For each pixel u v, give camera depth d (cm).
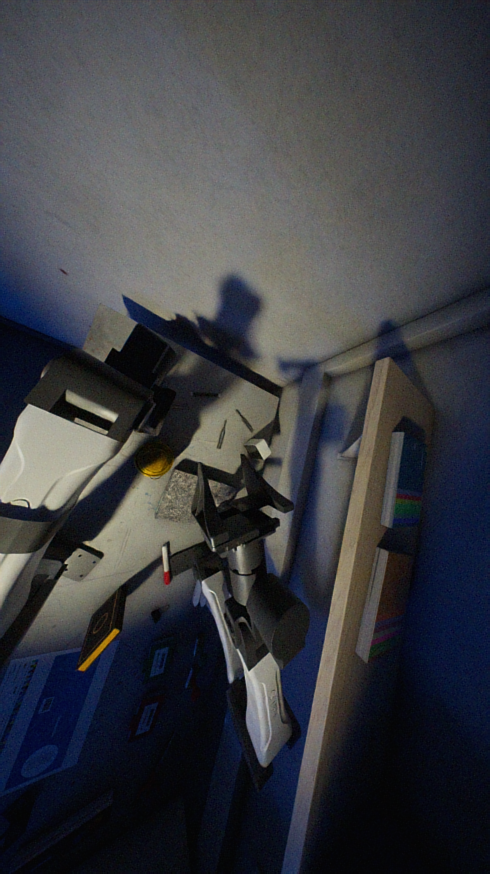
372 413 27.0
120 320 50.6
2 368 96.3
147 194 32.2
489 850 22.6
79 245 44.4
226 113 22.8
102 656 51.0
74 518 47.1
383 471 27.3
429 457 37.1
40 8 19.5
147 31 19.4
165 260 42.8
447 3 15.5
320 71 19.2
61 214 38.7
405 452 27.3
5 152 31.3
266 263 38.2
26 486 13.1
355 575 24.3
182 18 18.4
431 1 15.5
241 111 22.4
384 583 25.2
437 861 25.2
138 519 54.5
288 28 17.7
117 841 53.4
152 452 44.1
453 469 33.8
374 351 48.3
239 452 71.2
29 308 77.0
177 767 62.9
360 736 26.4
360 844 24.6
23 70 23.4
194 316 58.1
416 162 22.9
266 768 26.4
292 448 65.0
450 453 34.7
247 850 46.4
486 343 34.6
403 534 31.9
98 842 52.1
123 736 54.3
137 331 19.9
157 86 22.2
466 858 23.6
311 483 59.9
